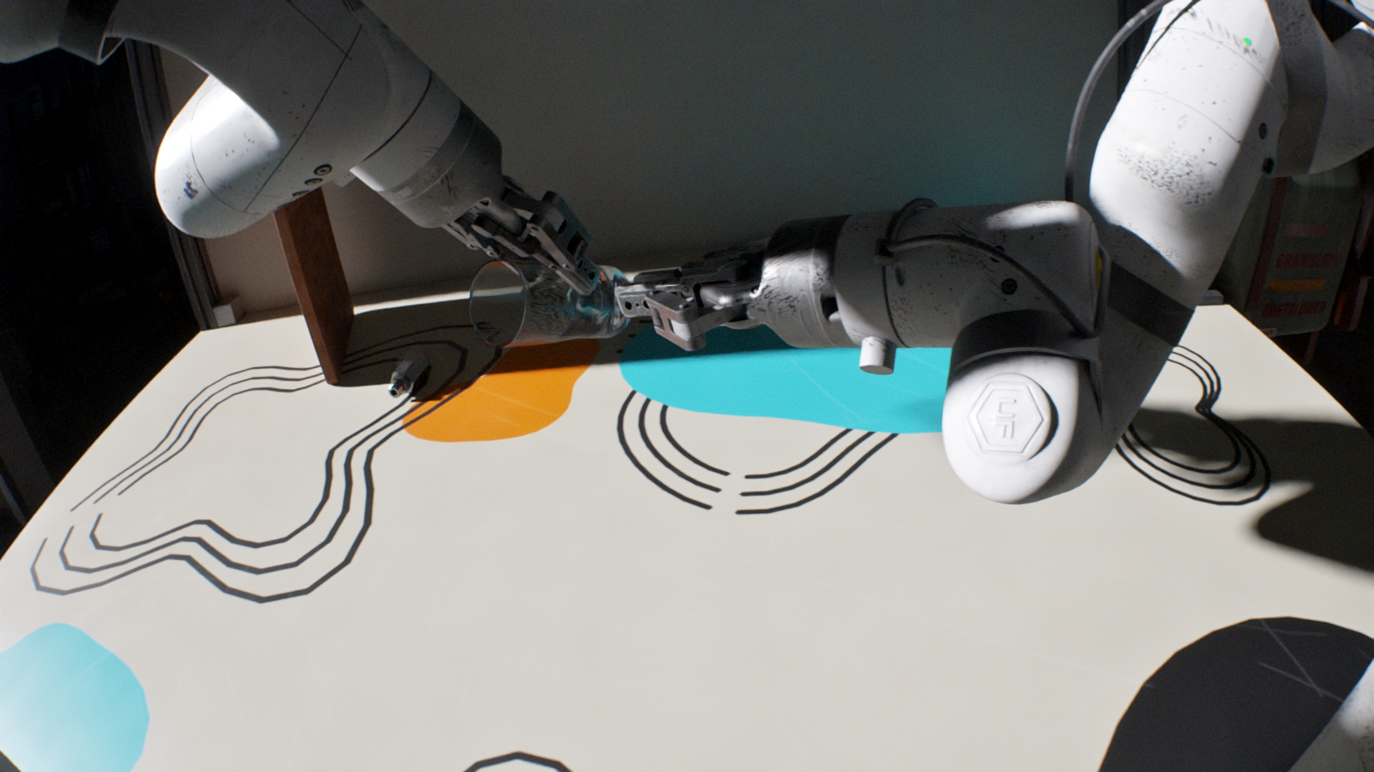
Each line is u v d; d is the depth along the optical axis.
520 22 0.834
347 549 0.538
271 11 0.216
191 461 0.670
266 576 0.513
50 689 0.388
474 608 0.478
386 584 0.502
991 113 0.900
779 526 0.524
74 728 0.360
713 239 0.997
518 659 0.438
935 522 0.508
